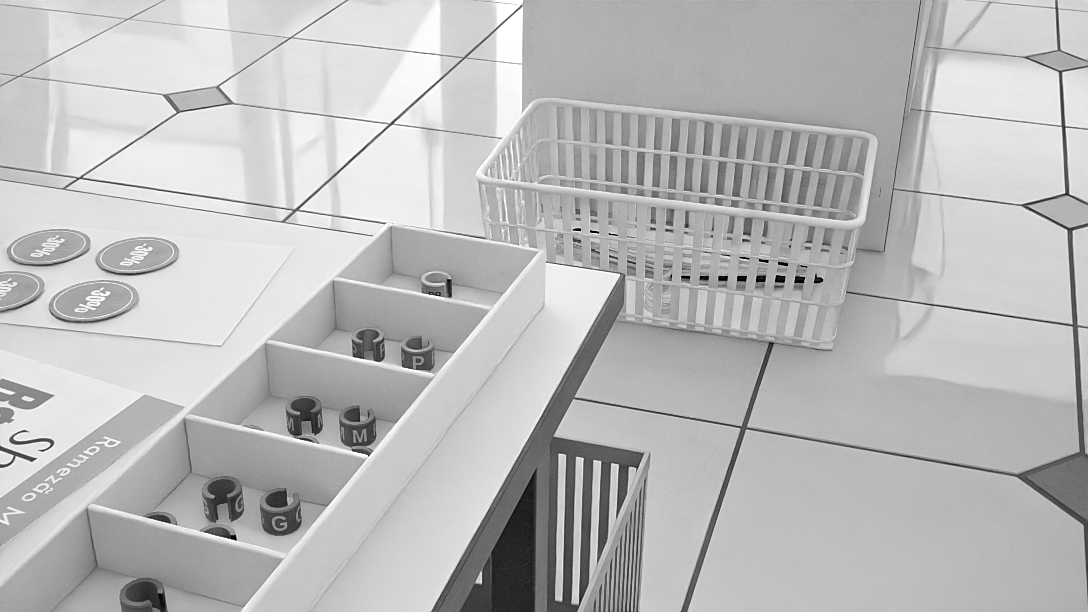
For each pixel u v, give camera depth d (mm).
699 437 1699
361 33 3056
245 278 674
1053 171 2440
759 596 1445
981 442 1699
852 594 1450
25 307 645
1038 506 1588
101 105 2650
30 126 2551
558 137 2222
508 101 2702
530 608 736
